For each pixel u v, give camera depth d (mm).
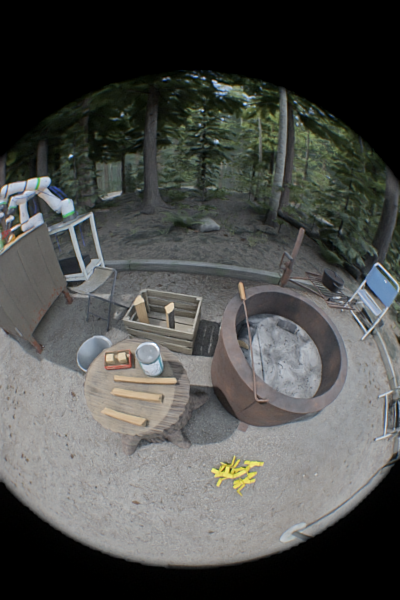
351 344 1181
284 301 994
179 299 1219
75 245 1150
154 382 513
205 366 1086
